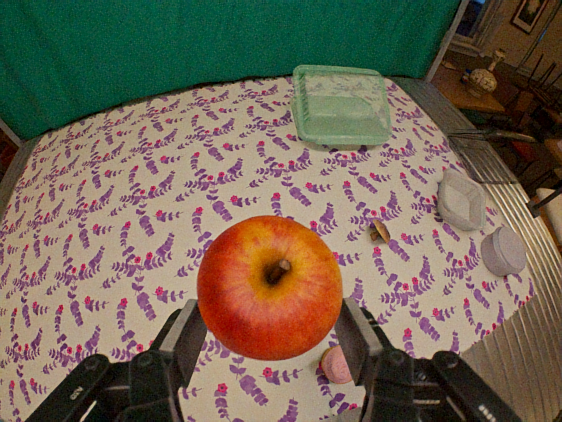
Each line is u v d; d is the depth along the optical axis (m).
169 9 0.461
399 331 0.335
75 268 0.376
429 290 0.370
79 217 0.437
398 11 0.558
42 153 0.558
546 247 0.408
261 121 0.595
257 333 0.069
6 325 0.291
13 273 0.353
